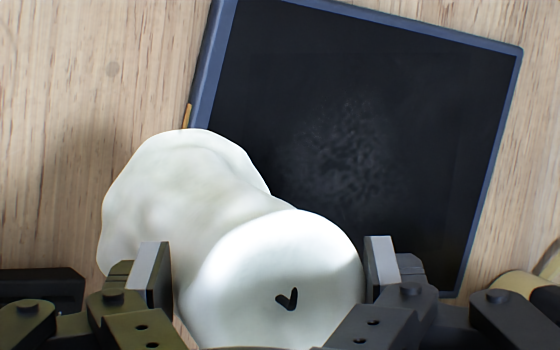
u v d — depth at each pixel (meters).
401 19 0.672
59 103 0.563
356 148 0.677
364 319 0.223
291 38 0.626
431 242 0.740
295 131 0.646
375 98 0.676
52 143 0.567
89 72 0.568
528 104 0.776
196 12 0.596
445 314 0.249
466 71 0.716
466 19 0.717
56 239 0.583
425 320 0.238
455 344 0.243
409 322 0.224
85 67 0.566
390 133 0.691
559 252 0.845
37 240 0.576
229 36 0.601
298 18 0.625
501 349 0.227
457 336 0.242
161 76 0.594
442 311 0.251
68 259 0.591
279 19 0.618
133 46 0.579
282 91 0.633
